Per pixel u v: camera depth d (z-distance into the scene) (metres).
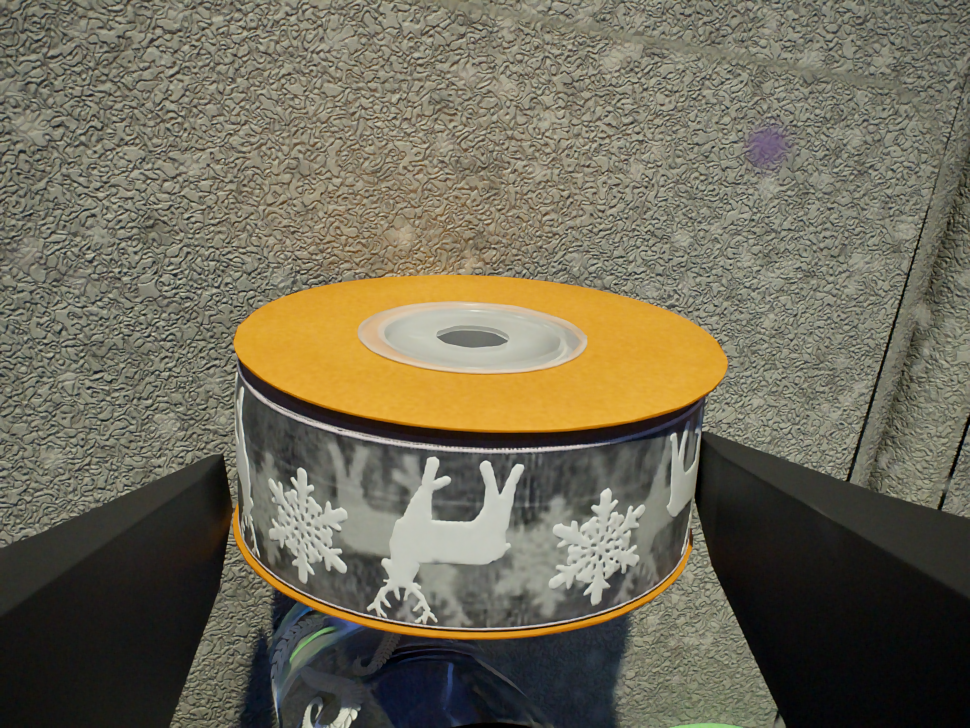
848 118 0.210
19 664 0.104
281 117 0.178
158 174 0.175
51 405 0.182
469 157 0.190
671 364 0.156
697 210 0.207
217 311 0.185
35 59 0.164
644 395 0.144
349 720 0.165
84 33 0.165
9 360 0.177
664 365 0.155
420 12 0.179
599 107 0.194
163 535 0.136
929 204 0.223
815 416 0.232
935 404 0.246
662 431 0.143
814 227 0.216
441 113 0.185
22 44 0.163
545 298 0.184
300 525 0.144
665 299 0.211
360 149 0.183
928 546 0.108
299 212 0.184
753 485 0.139
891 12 0.205
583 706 0.240
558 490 0.136
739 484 0.143
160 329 0.183
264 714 0.215
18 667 0.104
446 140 0.187
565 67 0.189
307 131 0.180
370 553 0.140
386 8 0.177
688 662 0.245
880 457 0.255
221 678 0.210
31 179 0.169
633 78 0.194
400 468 0.135
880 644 0.111
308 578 0.146
